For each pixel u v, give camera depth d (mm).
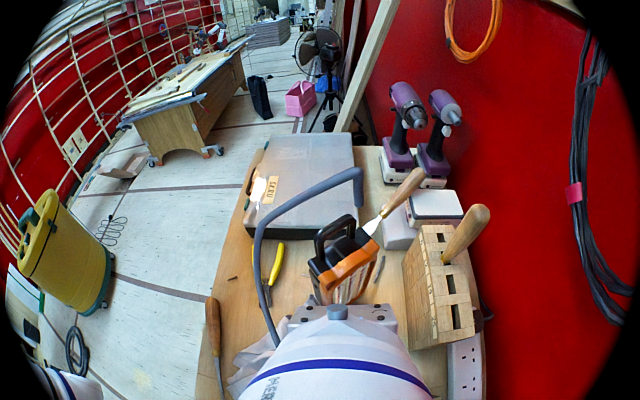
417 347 306
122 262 1320
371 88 1918
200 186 1760
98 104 2238
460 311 255
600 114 75
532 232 260
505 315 300
